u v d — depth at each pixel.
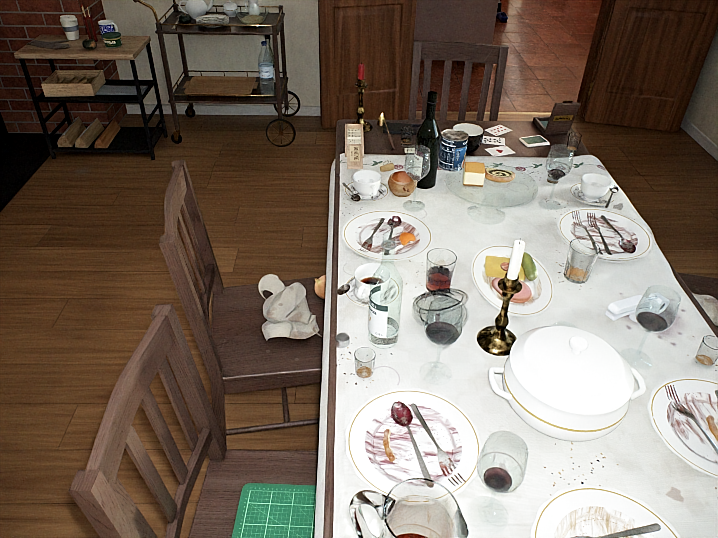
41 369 2.228
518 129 2.218
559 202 1.793
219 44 3.862
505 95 4.539
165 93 4.057
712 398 1.175
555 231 1.668
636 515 0.967
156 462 1.918
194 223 1.726
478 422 1.133
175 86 4.028
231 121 4.062
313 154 3.687
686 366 1.261
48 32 3.464
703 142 3.862
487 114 4.238
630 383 1.041
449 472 1.029
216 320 1.796
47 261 2.762
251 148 3.738
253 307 1.846
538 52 5.400
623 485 1.032
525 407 1.048
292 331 1.723
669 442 1.078
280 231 2.997
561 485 1.030
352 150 1.954
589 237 1.591
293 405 2.113
